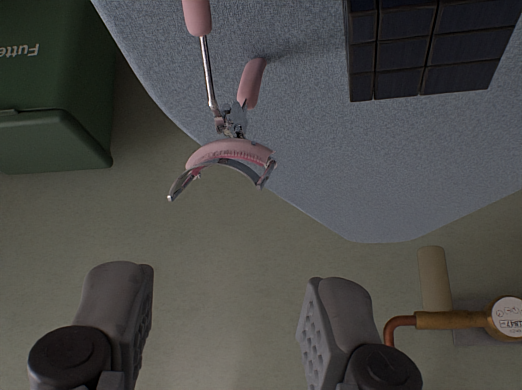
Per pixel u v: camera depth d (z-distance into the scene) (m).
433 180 0.453
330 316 0.099
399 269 1.200
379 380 0.085
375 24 0.171
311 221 1.269
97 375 0.080
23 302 1.284
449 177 0.447
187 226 1.305
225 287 1.235
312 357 0.100
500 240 1.196
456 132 0.367
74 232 1.338
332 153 0.399
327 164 0.419
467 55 0.188
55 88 1.117
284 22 0.255
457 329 1.124
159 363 1.189
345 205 0.515
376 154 0.401
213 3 0.242
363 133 0.368
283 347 1.168
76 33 1.192
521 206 1.219
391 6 0.165
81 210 1.358
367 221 0.565
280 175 0.441
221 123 0.207
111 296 0.095
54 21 1.196
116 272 0.100
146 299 0.102
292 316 1.191
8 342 1.251
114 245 1.310
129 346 0.088
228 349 1.181
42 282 1.298
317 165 0.421
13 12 1.230
